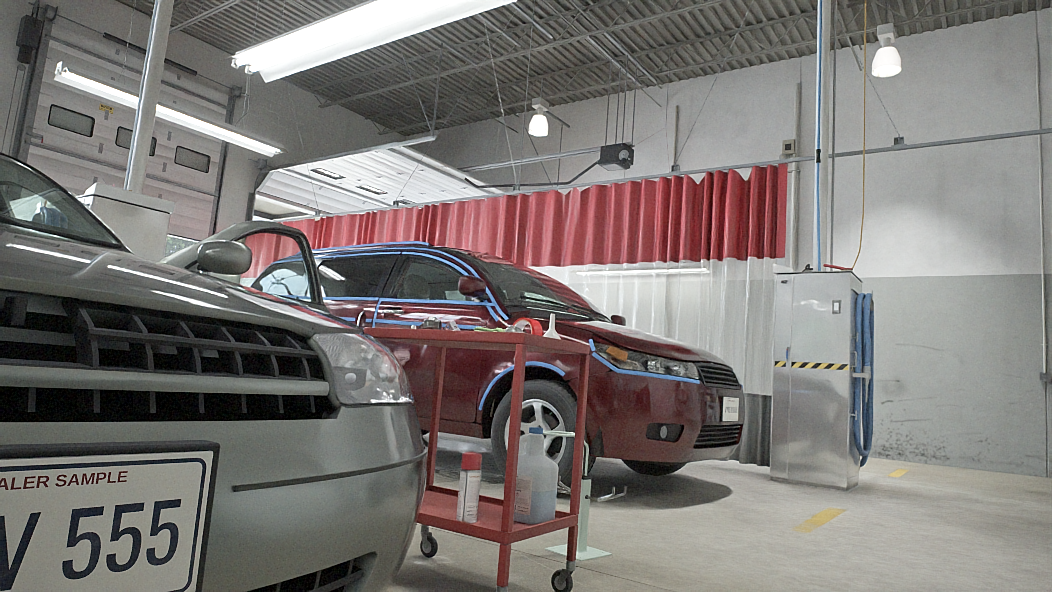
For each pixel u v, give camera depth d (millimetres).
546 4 9509
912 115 9356
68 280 764
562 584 2164
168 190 10860
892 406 8963
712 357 4528
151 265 1119
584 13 9523
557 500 3918
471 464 2060
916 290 9007
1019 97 8649
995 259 8541
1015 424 8164
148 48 5658
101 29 10107
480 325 4436
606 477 5067
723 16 9445
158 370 779
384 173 11701
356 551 956
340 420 987
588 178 12330
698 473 5766
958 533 3817
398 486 1069
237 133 7581
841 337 5478
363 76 12432
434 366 4609
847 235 9616
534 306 4626
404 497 1090
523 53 10070
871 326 5807
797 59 10420
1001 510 4874
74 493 615
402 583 2165
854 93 9852
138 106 5590
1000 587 2675
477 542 2780
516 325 2324
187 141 11122
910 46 9503
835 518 4023
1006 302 8405
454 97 12908
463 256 4981
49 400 754
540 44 10722
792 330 5709
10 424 623
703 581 2460
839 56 10057
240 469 797
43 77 9412
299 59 4315
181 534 697
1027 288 8301
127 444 668
